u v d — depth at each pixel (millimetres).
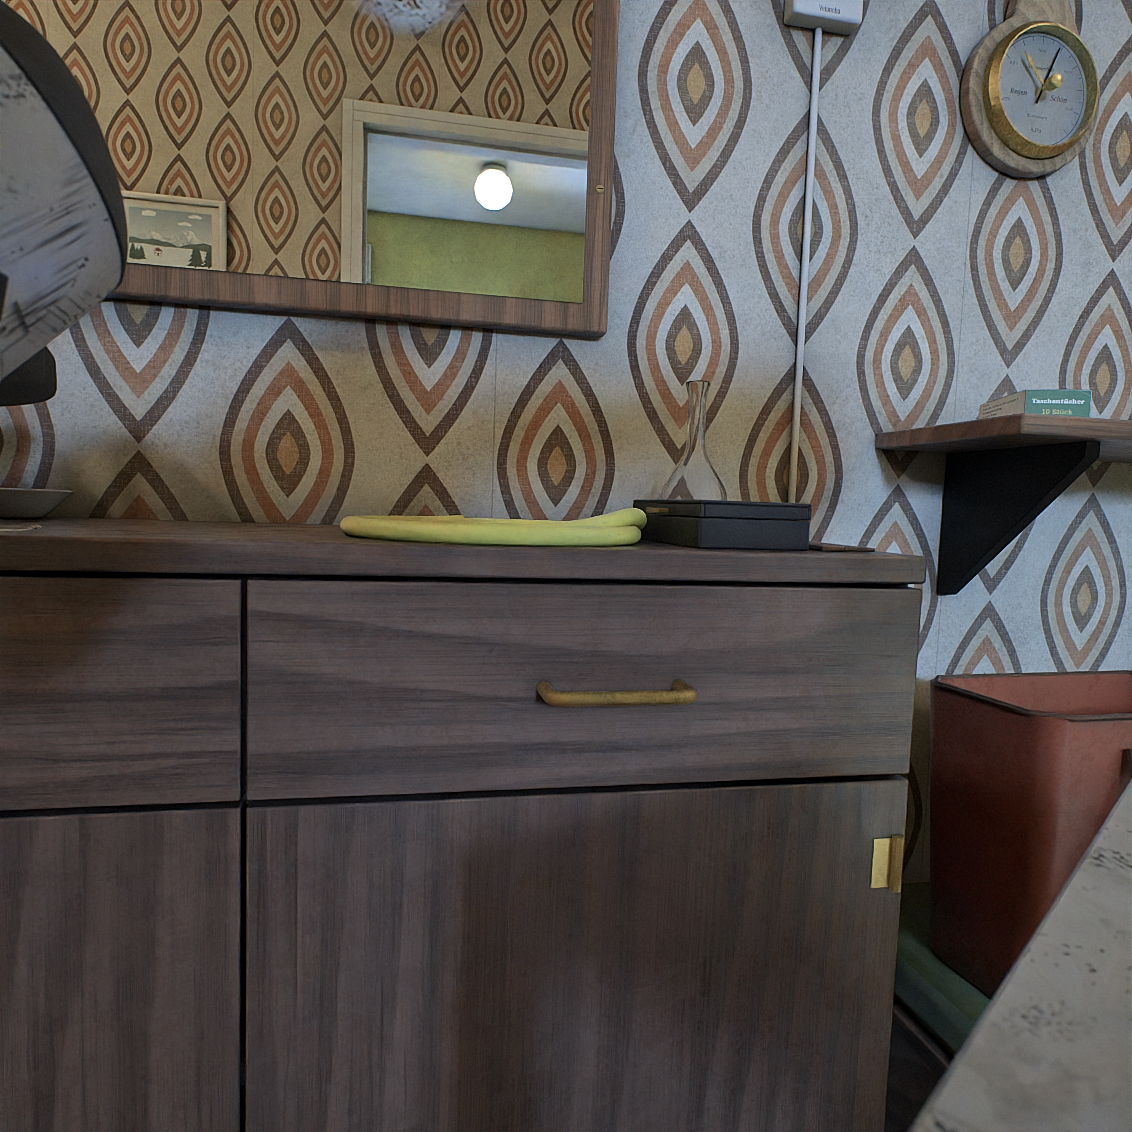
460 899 498
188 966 467
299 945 479
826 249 850
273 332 744
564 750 504
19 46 189
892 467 888
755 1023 549
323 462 763
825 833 547
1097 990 157
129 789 452
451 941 499
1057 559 944
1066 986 158
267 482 754
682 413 833
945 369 892
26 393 353
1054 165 877
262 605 458
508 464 800
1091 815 646
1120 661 975
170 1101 472
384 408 770
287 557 458
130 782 452
